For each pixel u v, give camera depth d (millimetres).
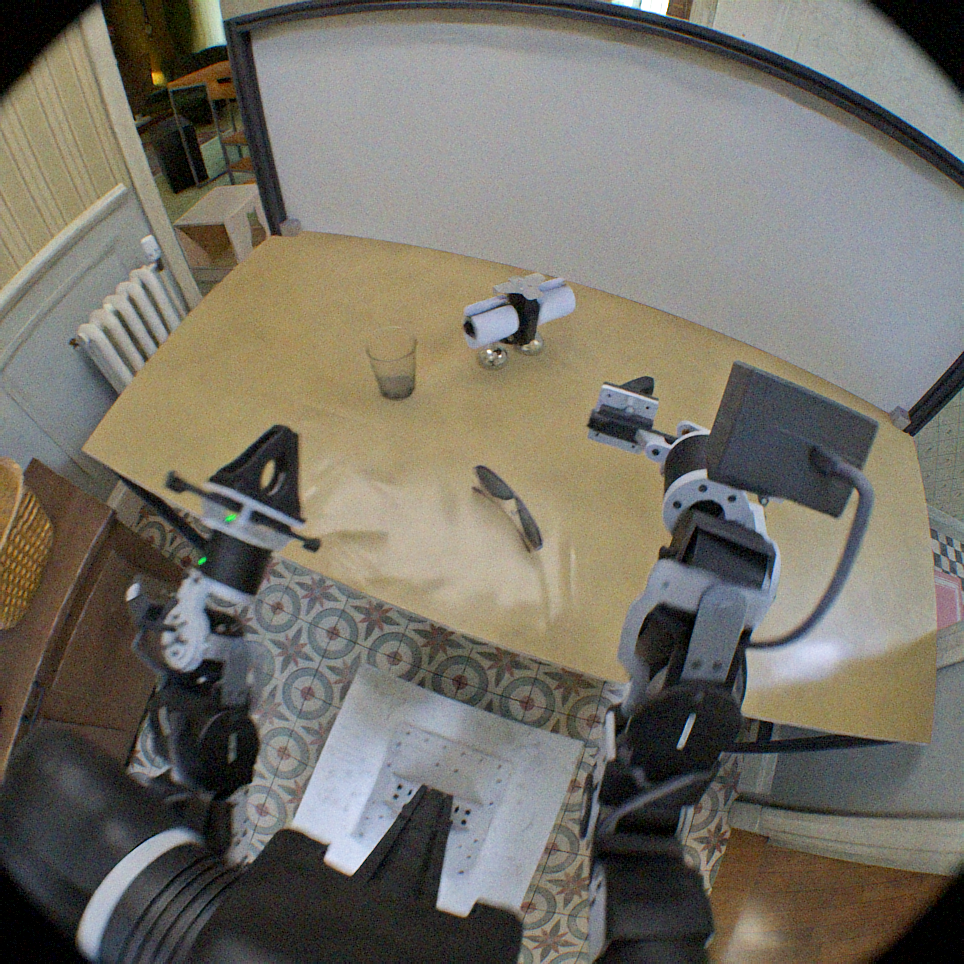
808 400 153
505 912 185
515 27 504
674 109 547
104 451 688
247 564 339
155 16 3094
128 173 912
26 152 555
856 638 573
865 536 665
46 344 890
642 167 662
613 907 180
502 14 487
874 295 638
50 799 105
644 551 644
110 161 829
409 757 745
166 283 1165
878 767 619
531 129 669
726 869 957
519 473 697
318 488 672
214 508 328
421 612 591
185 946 87
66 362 985
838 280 659
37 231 712
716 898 908
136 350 1095
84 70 563
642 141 619
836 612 596
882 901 776
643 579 623
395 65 610
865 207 519
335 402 750
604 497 684
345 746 755
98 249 945
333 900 139
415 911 157
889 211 496
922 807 445
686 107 536
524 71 573
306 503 659
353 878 172
